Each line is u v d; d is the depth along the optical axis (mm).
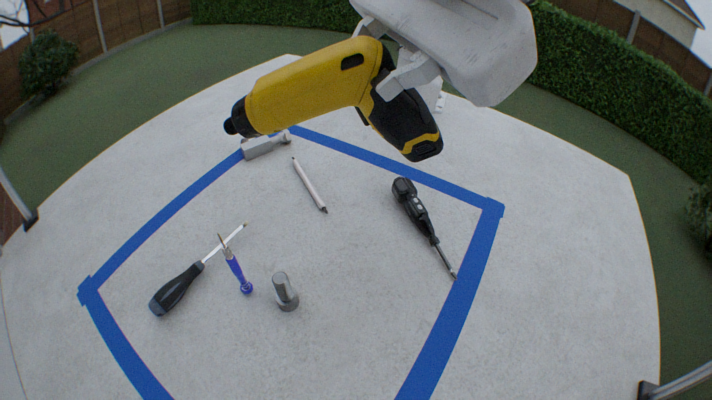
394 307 369
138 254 381
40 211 404
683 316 971
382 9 213
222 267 388
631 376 267
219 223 445
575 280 403
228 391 267
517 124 778
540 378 292
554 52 2882
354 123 688
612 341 317
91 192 468
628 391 250
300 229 450
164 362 274
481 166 603
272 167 553
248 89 822
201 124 667
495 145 673
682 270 1231
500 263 426
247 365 295
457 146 651
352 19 4113
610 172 663
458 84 177
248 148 548
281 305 340
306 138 630
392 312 363
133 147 592
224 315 337
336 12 4187
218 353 299
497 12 152
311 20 4504
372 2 223
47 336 230
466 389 290
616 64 2480
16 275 274
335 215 476
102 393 213
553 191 566
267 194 500
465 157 622
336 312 358
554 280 404
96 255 362
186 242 411
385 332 343
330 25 4304
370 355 320
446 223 479
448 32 171
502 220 493
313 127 665
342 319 352
